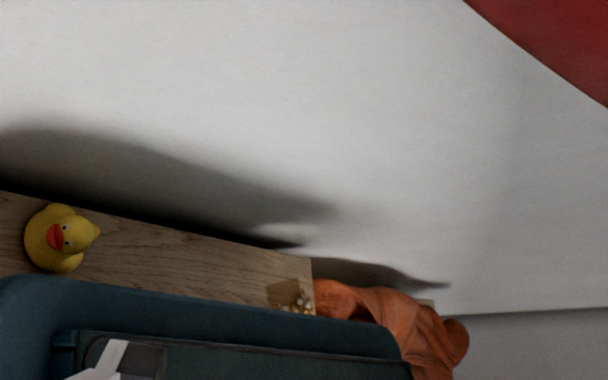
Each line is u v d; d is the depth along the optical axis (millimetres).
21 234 773
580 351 1694
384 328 795
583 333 1699
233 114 602
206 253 953
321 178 770
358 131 630
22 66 526
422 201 844
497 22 252
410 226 967
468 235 1007
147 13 446
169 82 544
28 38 484
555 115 580
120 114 611
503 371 1808
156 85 551
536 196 807
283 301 1024
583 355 1687
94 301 547
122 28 466
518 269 1248
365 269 1301
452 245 1075
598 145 643
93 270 822
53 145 695
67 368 489
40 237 753
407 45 475
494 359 1832
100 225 849
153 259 887
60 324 521
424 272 1309
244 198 859
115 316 556
